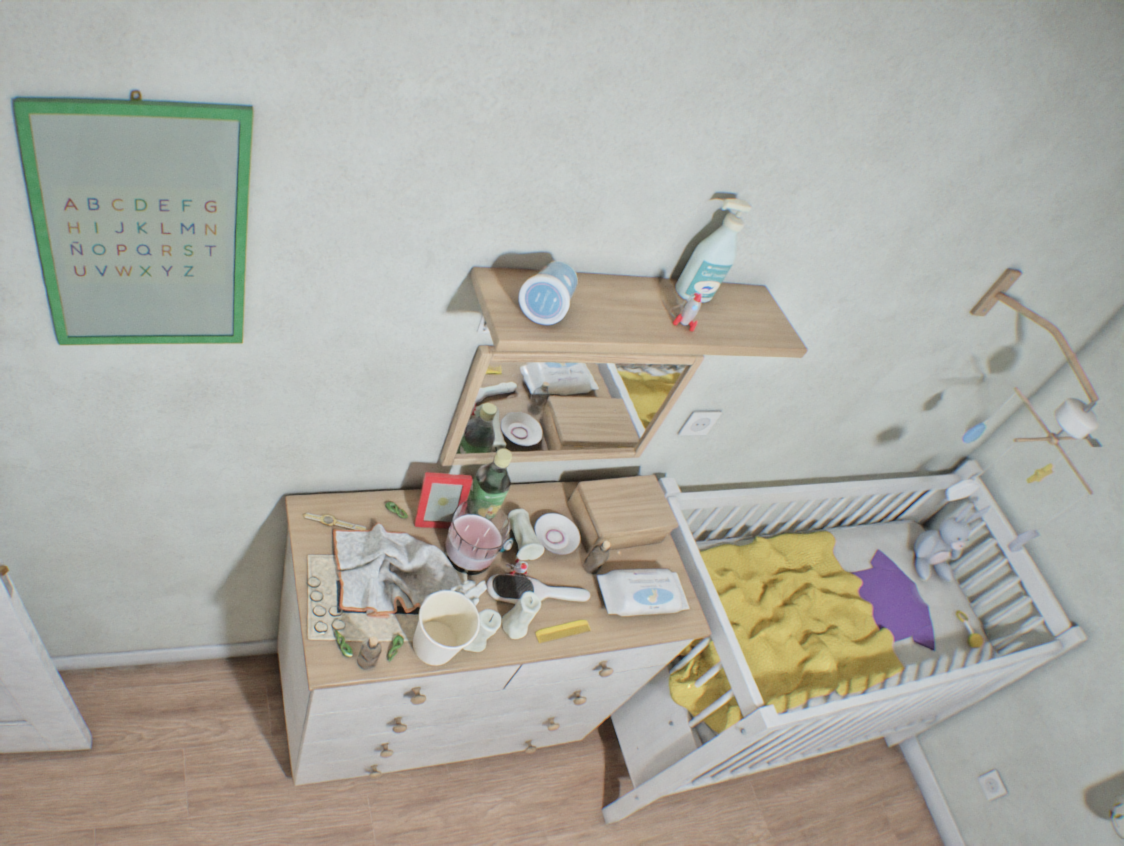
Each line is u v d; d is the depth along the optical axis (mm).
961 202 1360
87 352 1204
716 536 2344
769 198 1262
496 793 2183
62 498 1488
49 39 804
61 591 1768
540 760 2276
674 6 946
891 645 2045
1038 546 2092
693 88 1057
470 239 1203
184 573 1823
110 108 880
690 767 1785
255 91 926
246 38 867
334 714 1576
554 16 929
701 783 2063
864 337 1658
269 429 1467
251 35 866
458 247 1211
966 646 2133
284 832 1979
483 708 1768
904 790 2479
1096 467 1910
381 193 1097
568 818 2183
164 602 1917
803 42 1023
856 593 2140
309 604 1486
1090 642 1927
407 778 2151
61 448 1371
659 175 1176
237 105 932
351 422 1506
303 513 1615
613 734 2382
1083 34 1075
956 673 1797
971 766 2305
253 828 1966
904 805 2442
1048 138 1260
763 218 1297
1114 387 1848
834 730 1976
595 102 1046
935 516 2461
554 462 1788
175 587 1868
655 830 2215
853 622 2068
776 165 1205
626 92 1042
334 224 1122
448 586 1576
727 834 2253
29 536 1564
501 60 966
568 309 1237
